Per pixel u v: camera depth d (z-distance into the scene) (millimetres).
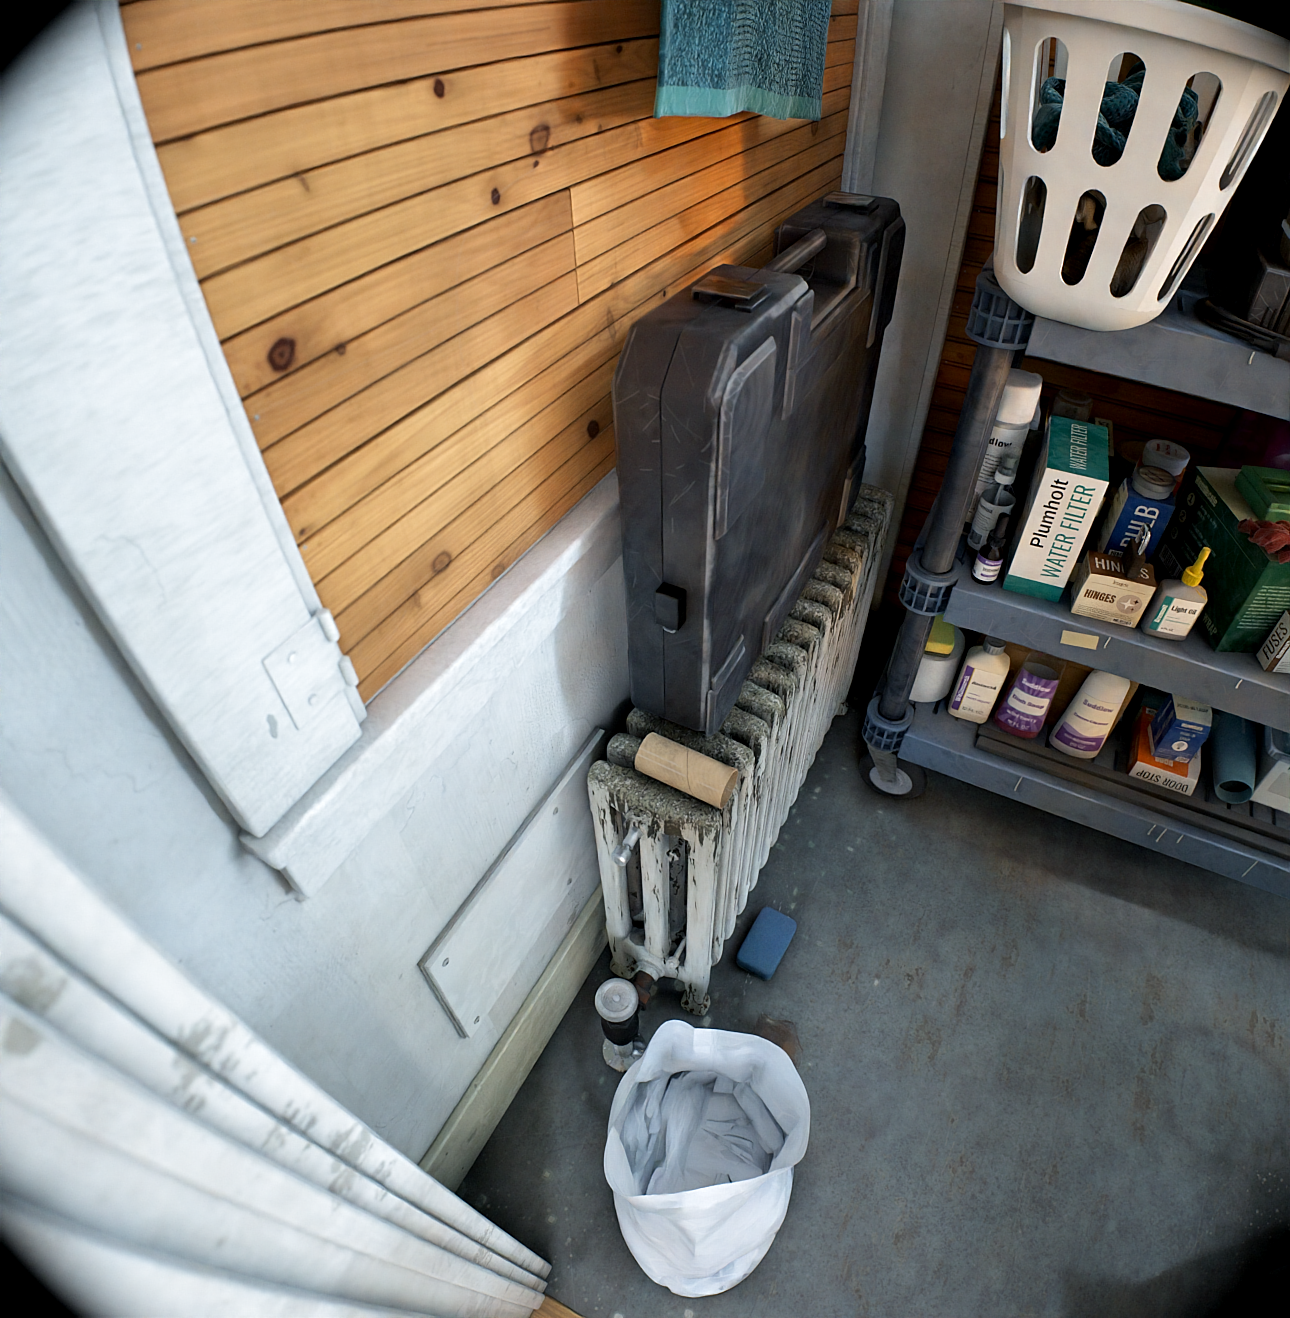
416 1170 435
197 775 421
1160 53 482
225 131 311
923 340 1346
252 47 306
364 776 507
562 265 573
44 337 261
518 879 836
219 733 403
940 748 1229
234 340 357
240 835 459
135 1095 207
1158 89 502
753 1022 1133
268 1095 284
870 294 854
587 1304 875
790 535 876
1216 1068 1046
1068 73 528
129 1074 210
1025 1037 1101
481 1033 914
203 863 443
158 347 305
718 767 774
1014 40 547
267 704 428
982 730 1233
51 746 335
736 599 759
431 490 526
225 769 414
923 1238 919
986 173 1153
